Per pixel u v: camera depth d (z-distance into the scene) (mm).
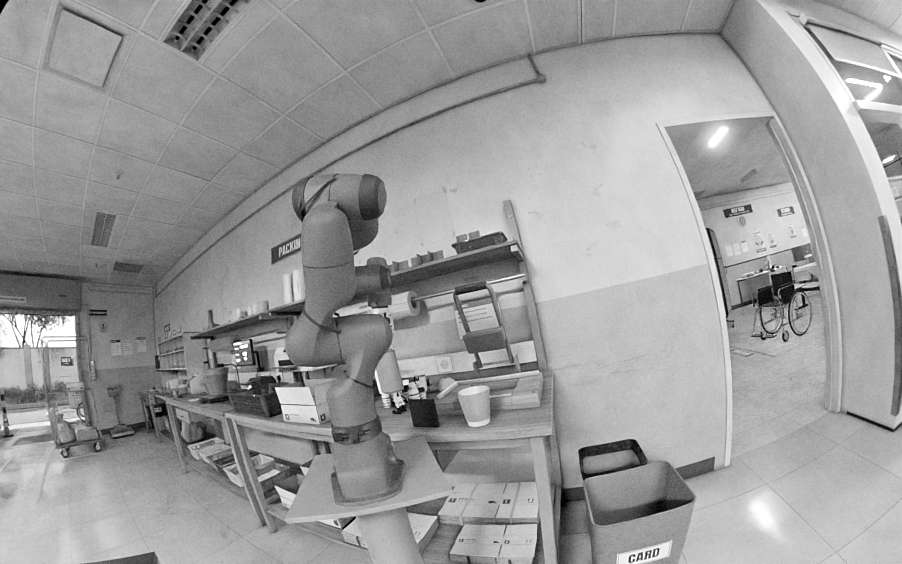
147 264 2956
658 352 1212
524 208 1499
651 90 1249
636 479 835
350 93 1630
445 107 1712
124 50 501
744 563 386
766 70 802
